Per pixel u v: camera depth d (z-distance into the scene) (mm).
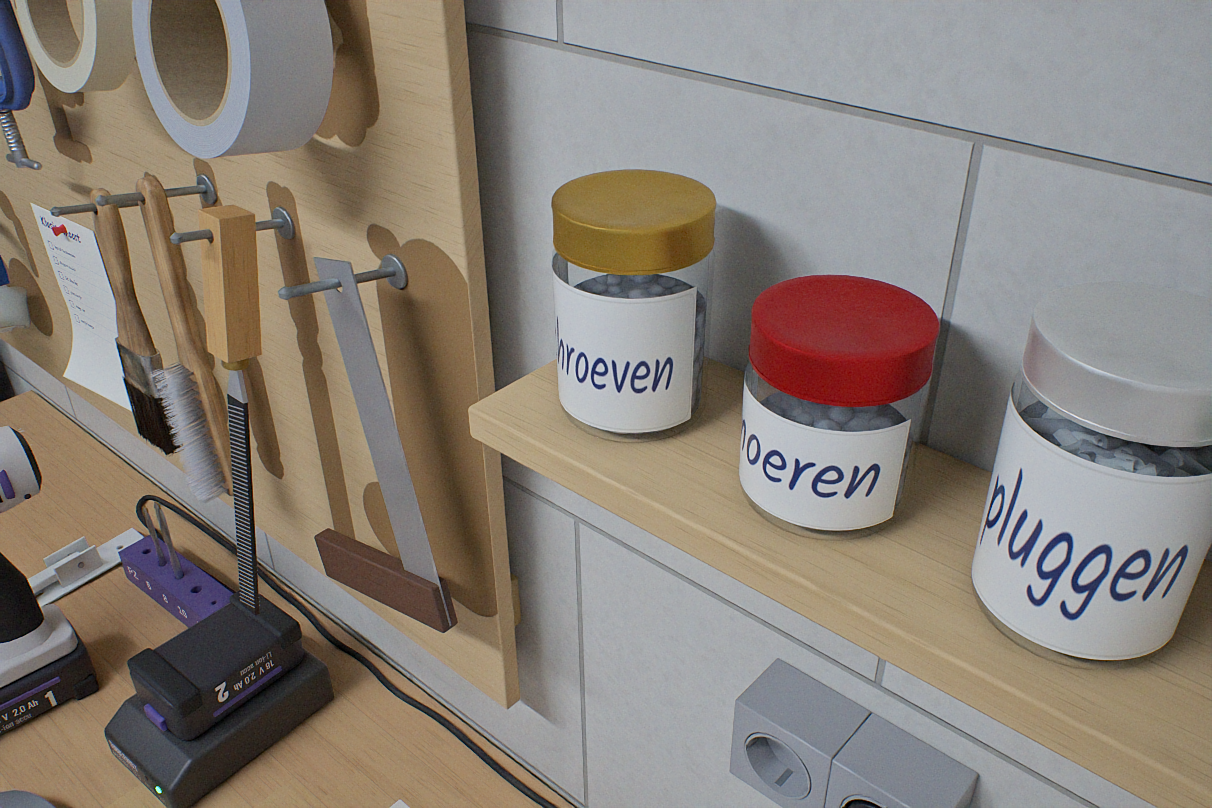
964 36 387
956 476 453
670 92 488
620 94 508
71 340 1092
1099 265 389
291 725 908
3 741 909
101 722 926
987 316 428
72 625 967
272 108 533
